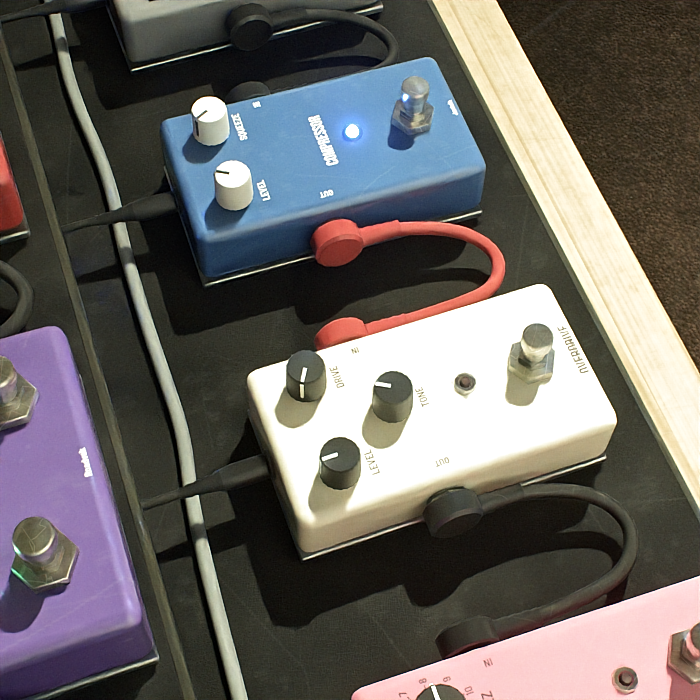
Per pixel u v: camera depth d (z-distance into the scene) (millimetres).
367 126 475
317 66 534
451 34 574
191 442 443
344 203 458
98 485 333
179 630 409
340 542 414
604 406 417
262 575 419
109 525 327
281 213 454
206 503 431
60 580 316
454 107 481
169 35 514
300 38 542
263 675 402
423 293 477
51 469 334
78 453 337
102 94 523
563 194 529
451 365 423
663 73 1172
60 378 348
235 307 472
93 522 327
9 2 548
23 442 338
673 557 426
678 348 492
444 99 483
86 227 465
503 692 365
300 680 402
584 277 508
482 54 568
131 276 472
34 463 335
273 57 536
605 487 438
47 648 311
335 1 532
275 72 531
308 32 544
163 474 437
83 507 329
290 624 411
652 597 381
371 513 403
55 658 314
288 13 518
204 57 535
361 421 412
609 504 420
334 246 457
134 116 517
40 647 311
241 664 404
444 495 404
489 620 387
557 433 412
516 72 563
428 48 541
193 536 421
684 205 1095
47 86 524
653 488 439
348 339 435
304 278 479
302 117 476
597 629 375
